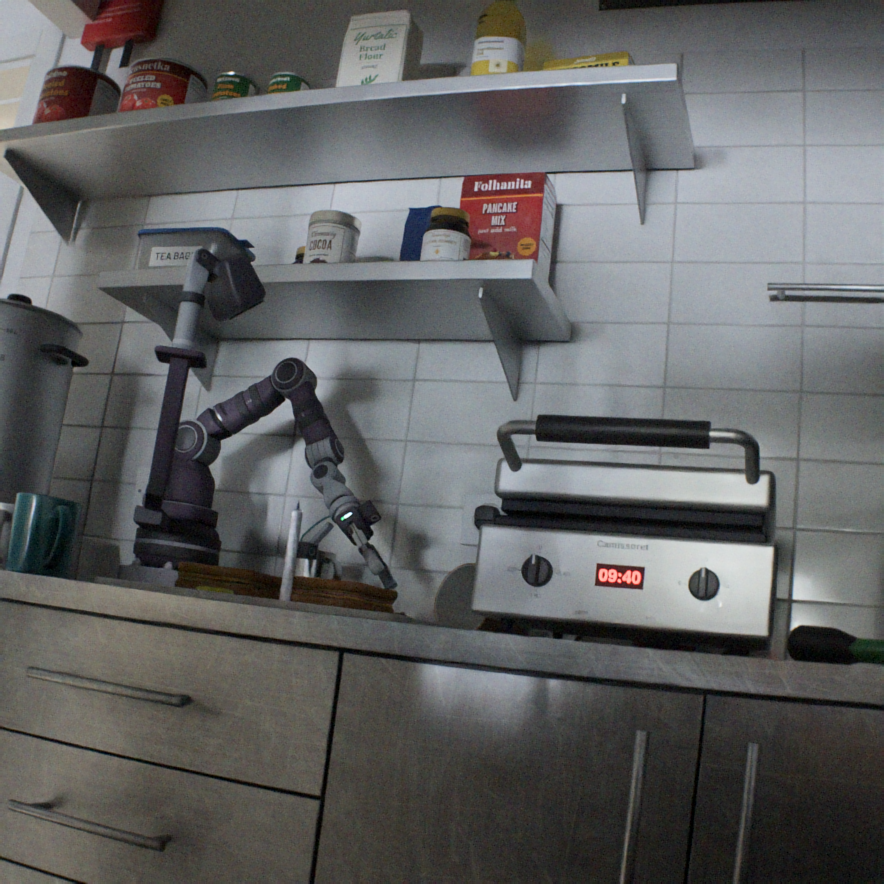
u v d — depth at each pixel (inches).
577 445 60.74
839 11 61.69
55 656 42.73
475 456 62.74
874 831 30.75
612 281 62.42
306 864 36.86
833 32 61.50
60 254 78.39
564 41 67.90
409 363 65.74
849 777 31.44
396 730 36.97
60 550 44.83
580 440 39.00
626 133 59.12
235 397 61.70
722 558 38.79
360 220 69.58
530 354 63.10
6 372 60.67
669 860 32.72
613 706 34.60
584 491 41.74
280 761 38.18
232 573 46.12
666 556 39.54
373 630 36.52
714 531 39.59
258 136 65.17
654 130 58.30
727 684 32.03
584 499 41.79
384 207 69.19
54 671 40.77
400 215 68.61
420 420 64.54
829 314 57.43
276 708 38.75
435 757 36.25
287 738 38.31
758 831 31.99
